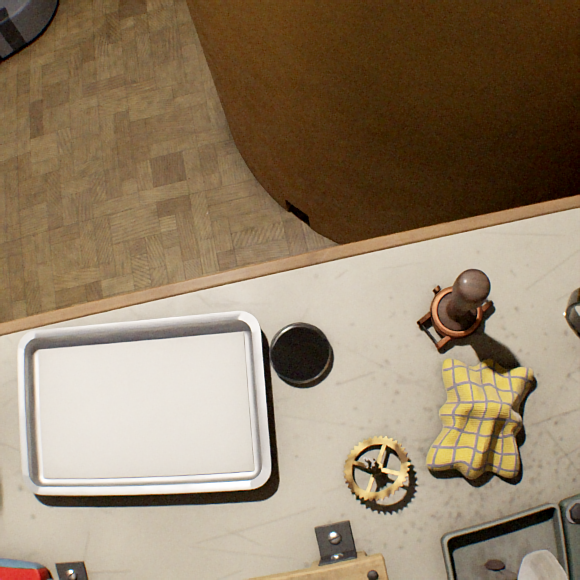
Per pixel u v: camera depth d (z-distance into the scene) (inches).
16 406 20.72
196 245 58.70
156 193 60.33
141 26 65.68
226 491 19.54
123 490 19.15
